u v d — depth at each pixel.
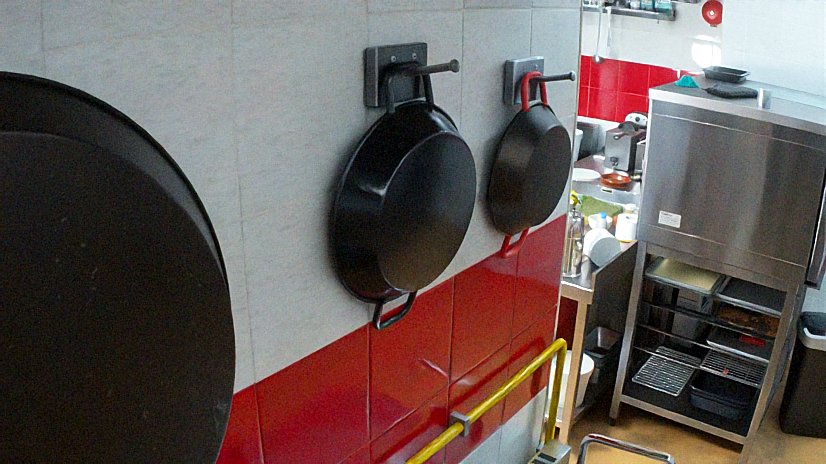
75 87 0.536
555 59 1.170
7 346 0.457
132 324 0.546
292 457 0.879
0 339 0.451
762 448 2.828
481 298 1.163
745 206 2.392
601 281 2.595
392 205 0.795
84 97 0.509
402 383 1.039
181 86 0.620
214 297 0.609
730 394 2.882
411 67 0.823
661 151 2.563
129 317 0.542
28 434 0.487
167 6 0.583
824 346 2.657
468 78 0.977
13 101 0.440
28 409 0.483
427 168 0.827
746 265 2.450
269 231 0.755
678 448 2.894
